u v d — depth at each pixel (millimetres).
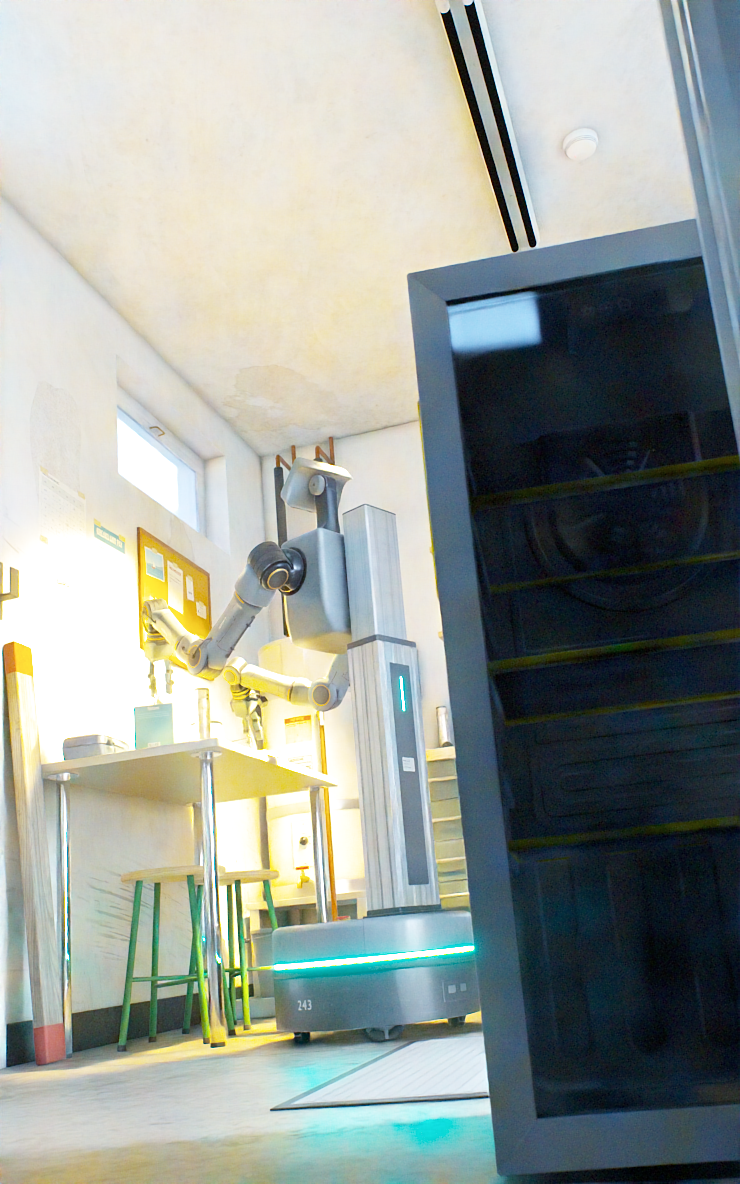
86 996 3248
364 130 3344
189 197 3563
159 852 3822
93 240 3727
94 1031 3250
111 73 3038
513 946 1003
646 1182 945
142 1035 3513
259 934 4073
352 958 2543
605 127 3430
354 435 5339
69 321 3775
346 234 3825
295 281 4065
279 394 4879
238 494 5095
